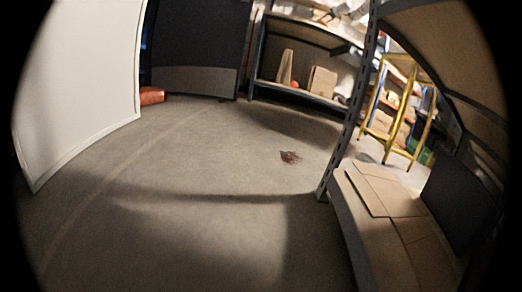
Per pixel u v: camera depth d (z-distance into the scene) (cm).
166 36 96.0
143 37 231.5
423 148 129.2
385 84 158.9
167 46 101.3
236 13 86.5
